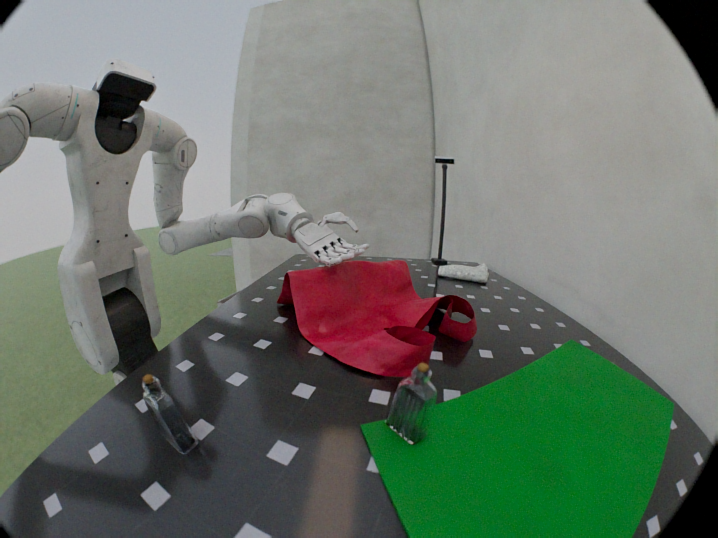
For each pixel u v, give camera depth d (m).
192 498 0.109
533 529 0.058
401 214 2.030
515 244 0.778
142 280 0.406
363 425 0.205
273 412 0.223
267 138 1.974
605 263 0.326
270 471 0.152
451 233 1.548
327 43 1.605
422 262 0.970
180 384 0.243
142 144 0.332
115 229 0.325
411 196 1.973
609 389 0.155
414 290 0.571
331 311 0.424
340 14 1.459
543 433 0.147
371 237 2.124
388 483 0.139
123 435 0.143
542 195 0.580
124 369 0.344
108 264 0.319
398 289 0.542
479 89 0.855
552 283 0.551
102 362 0.289
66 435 0.101
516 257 0.773
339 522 0.109
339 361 0.321
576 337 0.310
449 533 0.085
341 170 1.989
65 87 0.111
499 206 0.890
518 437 0.154
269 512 0.113
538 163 0.570
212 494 0.118
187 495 0.110
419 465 0.153
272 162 2.038
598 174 0.311
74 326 0.280
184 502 0.103
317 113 1.857
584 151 0.341
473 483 0.123
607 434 0.098
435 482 0.133
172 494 0.106
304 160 2.001
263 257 2.311
